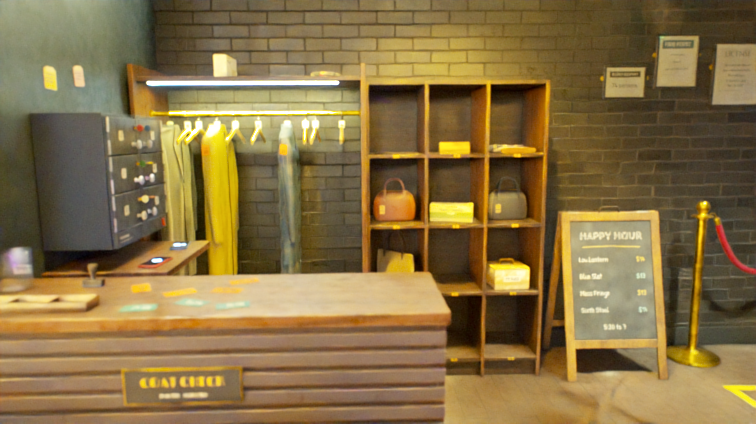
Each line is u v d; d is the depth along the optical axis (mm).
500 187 3099
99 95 2489
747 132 3372
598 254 3104
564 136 3341
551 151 3352
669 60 3285
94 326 1394
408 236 3390
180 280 1749
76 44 2295
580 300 3080
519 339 3357
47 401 1426
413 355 1438
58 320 1390
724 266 3493
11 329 1389
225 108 3255
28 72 1960
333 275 1795
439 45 3239
